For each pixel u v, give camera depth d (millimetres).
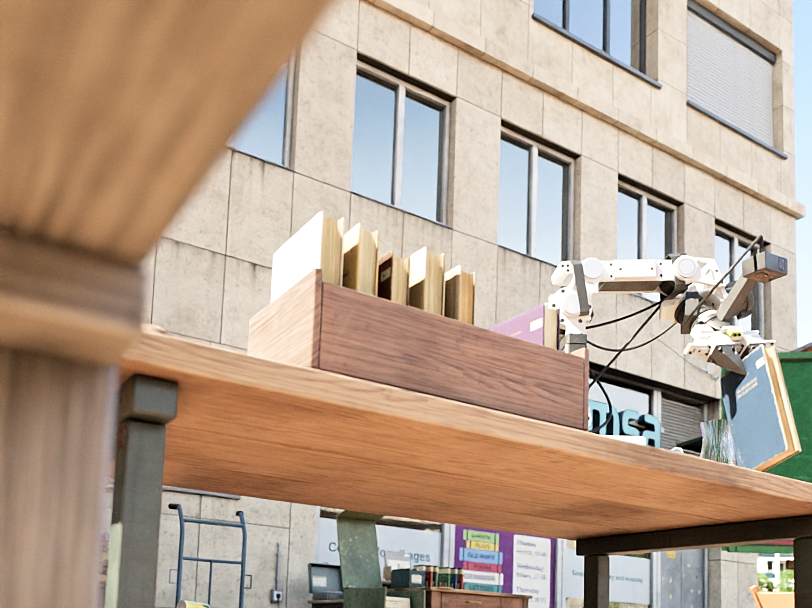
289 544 7742
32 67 169
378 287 1042
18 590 274
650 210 11066
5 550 272
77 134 191
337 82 8386
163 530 7121
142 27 156
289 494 1484
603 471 1165
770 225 12207
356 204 8402
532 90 9827
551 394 1092
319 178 8195
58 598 280
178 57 164
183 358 799
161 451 835
